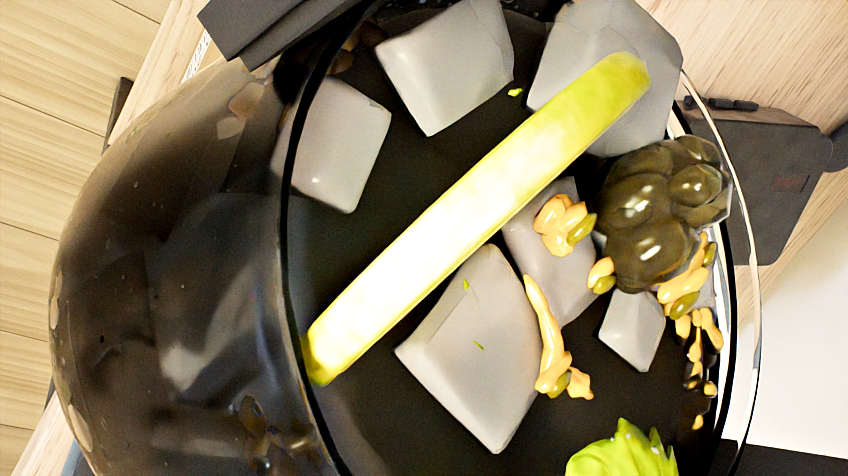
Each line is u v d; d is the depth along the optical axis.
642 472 0.065
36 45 0.974
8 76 0.984
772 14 0.357
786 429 0.432
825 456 0.097
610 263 0.092
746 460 0.103
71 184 1.078
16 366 1.205
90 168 1.074
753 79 0.373
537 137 0.059
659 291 0.099
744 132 0.343
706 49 0.356
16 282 1.132
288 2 0.062
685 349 0.104
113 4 0.974
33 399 1.245
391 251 0.060
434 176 0.083
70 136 1.044
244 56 0.074
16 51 0.972
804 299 0.450
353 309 0.062
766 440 0.439
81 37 0.984
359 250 0.076
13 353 1.191
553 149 0.059
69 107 1.024
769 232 0.387
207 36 0.733
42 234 1.105
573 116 0.061
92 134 1.050
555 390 0.083
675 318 0.099
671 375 0.101
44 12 0.958
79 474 0.366
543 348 0.086
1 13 0.946
